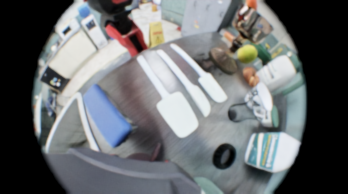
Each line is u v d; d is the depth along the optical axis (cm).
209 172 12.9
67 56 66.9
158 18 209.9
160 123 15.9
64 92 98.4
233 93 19.5
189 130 14.4
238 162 13.4
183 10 129.6
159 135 15.2
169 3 129.9
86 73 117.2
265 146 9.0
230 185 11.0
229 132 16.0
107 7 12.1
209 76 19.5
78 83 108.7
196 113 17.0
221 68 20.9
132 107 16.5
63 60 62.5
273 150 6.2
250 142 14.5
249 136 15.7
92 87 11.8
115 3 12.5
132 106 16.5
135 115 16.0
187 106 15.6
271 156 5.9
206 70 21.0
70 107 15.6
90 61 128.4
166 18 189.9
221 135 15.7
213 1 52.1
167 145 14.7
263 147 9.4
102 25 25.4
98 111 10.6
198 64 21.4
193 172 12.9
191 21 115.3
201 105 16.3
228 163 12.3
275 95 20.8
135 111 16.3
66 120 15.6
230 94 19.3
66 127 16.6
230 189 10.5
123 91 17.4
